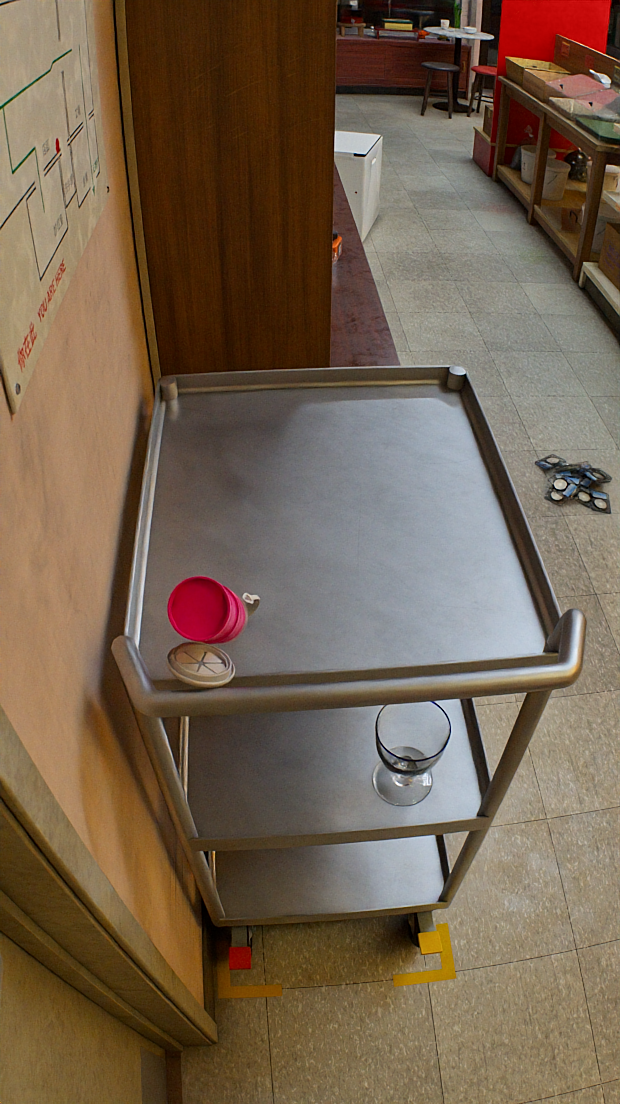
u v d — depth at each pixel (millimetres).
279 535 823
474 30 5192
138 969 694
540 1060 1129
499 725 1679
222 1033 1183
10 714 440
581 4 3529
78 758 590
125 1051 873
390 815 965
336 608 752
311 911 1200
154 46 765
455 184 4239
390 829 928
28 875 478
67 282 601
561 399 2604
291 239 972
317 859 1270
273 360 1104
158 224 937
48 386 563
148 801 883
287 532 826
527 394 2618
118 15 728
